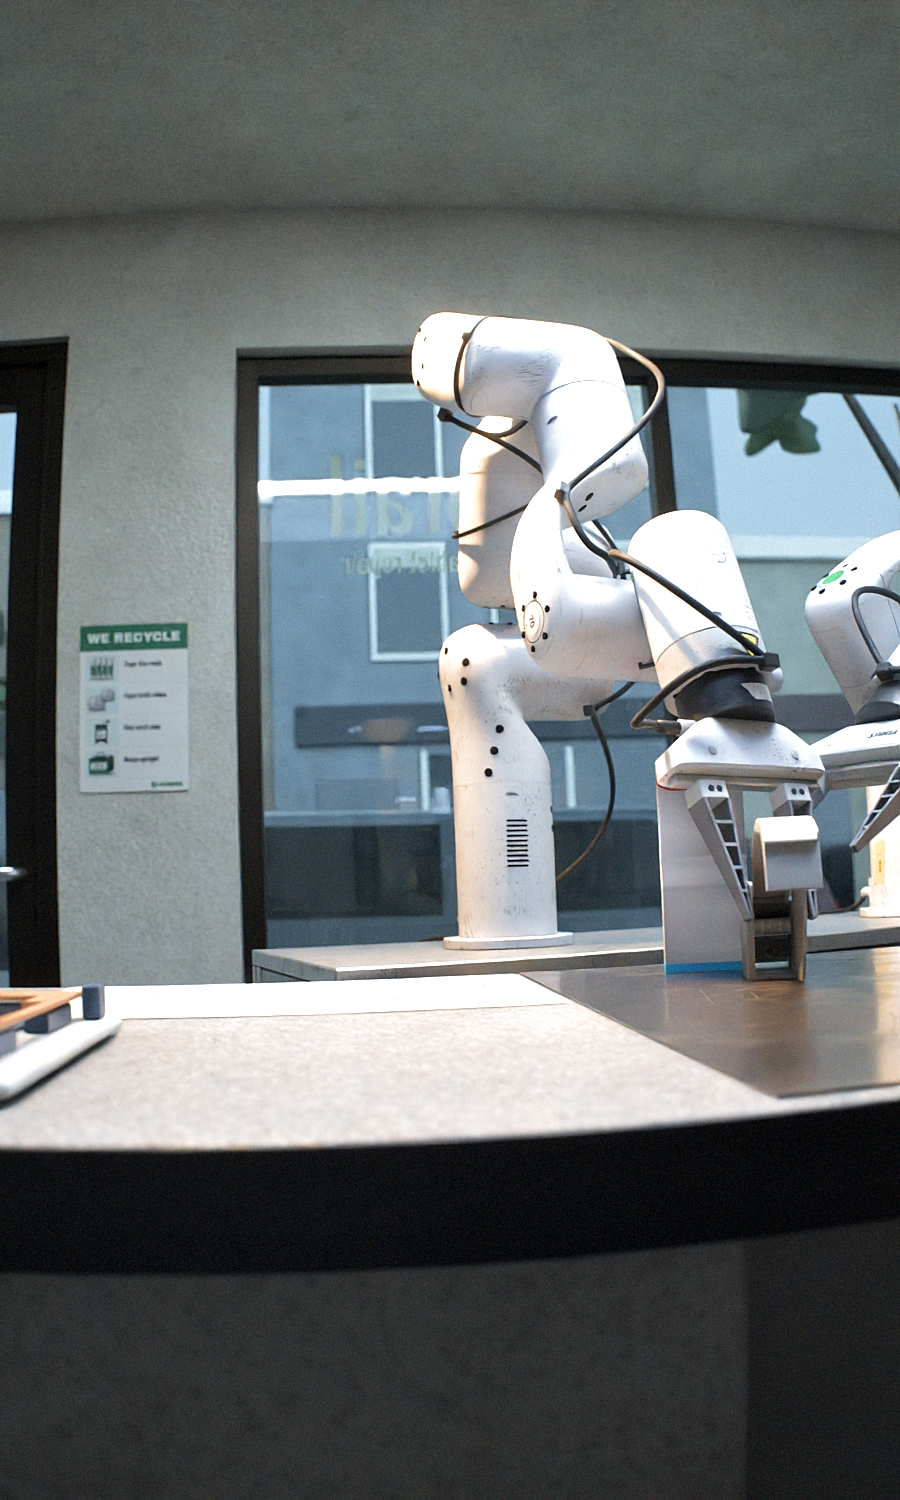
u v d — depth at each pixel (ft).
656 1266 1.212
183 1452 1.143
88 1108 1.285
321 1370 1.169
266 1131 1.162
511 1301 1.195
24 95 6.655
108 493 7.955
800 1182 1.138
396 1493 1.157
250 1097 1.361
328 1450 1.158
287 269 8.259
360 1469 1.158
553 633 2.859
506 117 7.318
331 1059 1.661
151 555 7.931
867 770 2.723
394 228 8.368
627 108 7.223
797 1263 2.861
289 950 4.086
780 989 2.271
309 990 2.774
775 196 8.293
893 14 6.118
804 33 6.368
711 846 2.475
